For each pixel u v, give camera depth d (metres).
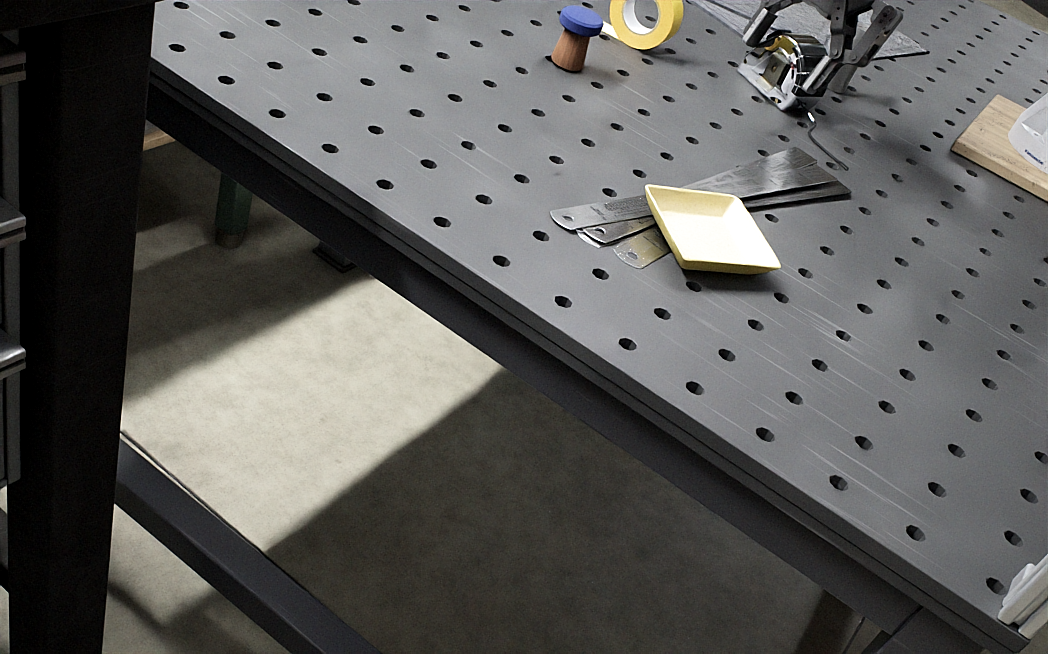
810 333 0.759
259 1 0.900
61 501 0.876
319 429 1.543
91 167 0.683
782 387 0.700
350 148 0.767
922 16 1.429
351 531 1.422
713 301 0.754
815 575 0.663
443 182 0.769
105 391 0.836
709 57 1.099
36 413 0.820
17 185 0.674
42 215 0.699
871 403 0.716
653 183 0.860
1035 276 0.934
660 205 0.809
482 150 0.820
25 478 0.880
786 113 1.047
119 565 1.284
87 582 0.987
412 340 1.751
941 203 1.000
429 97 0.859
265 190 0.793
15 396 0.791
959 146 1.090
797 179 0.921
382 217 0.723
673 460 0.686
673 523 1.608
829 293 0.809
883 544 0.614
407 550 1.425
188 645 1.232
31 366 0.794
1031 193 1.072
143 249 1.728
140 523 1.118
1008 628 0.591
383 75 0.865
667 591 1.503
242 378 1.575
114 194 0.714
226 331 1.640
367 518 1.447
